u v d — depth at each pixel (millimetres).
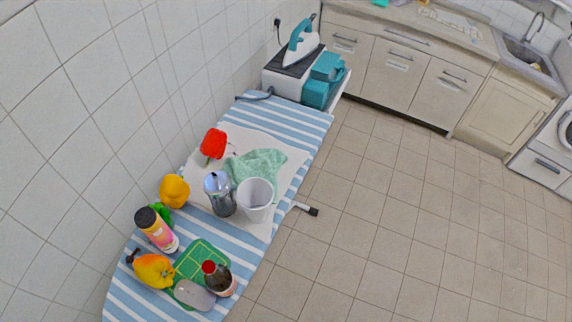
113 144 664
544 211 1810
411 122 2301
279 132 974
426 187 1915
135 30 582
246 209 678
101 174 656
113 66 569
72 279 635
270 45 1342
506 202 1856
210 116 1091
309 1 1578
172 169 975
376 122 2273
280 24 1344
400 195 1868
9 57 318
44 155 469
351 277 1535
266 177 828
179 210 784
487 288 1472
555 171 1752
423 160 2060
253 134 963
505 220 1763
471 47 1501
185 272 678
